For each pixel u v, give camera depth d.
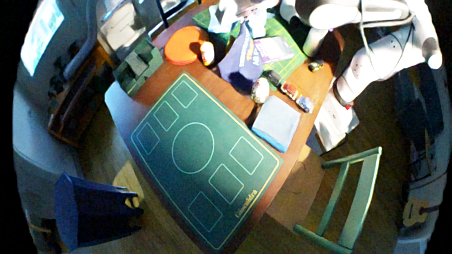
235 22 0.640
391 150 1.152
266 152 0.461
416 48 0.135
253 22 0.633
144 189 1.112
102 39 1.210
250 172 0.442
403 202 0.898
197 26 0.668
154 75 0.573
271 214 0.652
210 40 0.628
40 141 0.553
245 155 0.459
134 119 0.508
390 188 1.004
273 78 0.511
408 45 0.166
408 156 1.092
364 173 0.383
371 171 0.351
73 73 0.857
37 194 0.462
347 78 0.488
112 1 0.916
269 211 0.658
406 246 0.617
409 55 0.176
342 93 0.537
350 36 1.790
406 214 0.689
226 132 0.484
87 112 1.290
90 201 0.533
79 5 0.687
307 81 0.552
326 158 1.176
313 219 1.015
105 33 0.939
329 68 0.580
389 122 1.277
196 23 0.678
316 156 0.736
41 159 0.502
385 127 1.255
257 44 0.581
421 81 0.958
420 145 0.867
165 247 0.960
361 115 1.311
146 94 0.543
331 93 0.610
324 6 0.155
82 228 0.405
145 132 0.487
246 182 0.433
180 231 1.011
